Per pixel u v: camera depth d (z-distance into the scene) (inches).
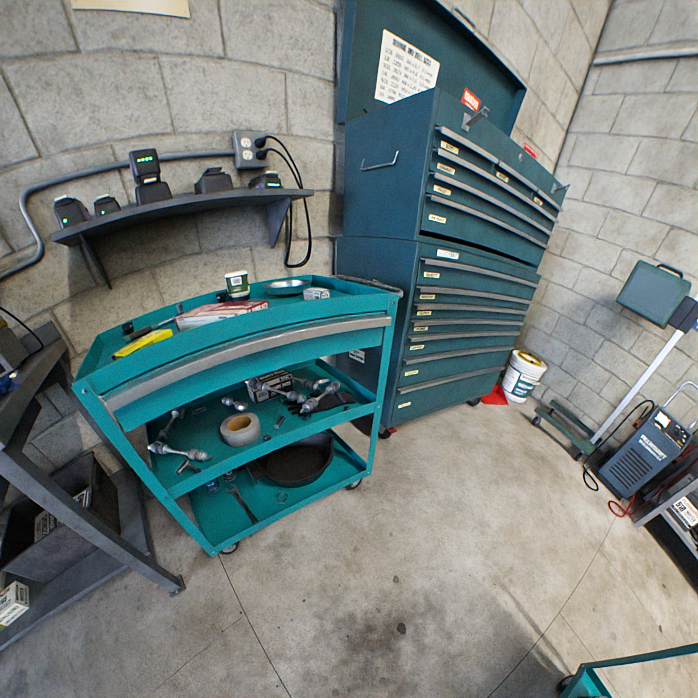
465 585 40.15
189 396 18.07
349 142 15.28
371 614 37.86
